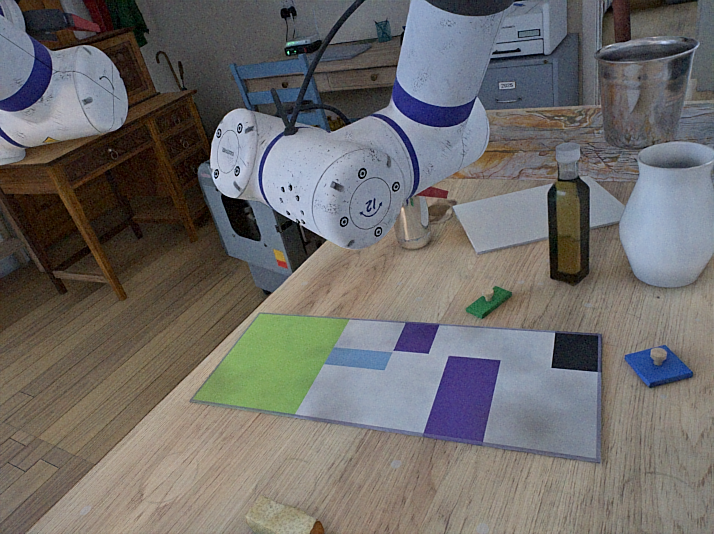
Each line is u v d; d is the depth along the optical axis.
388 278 0.982
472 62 0.498
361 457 0.659
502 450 0.626
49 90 0.601
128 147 2.689
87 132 0.653
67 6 3.448
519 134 1.439
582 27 2.691
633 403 0.644
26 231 2.711
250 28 3.640
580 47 2.755
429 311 0.875
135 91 2.986
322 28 3.386
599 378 0.683
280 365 0.832
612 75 1.154
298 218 0.549
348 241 0.523
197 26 3.843
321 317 0.917
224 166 0.615
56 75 0.603
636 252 0.786
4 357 2.492
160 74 4.100
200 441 0.736
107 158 2.587
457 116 0.549
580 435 0.618
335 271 1.041
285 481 0.652
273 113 3.939
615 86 1.161
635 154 1.198
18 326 2.714
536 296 0.852
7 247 3.113
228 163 0.609
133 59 2.964
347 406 0.731
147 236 3.349
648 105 1.146
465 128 0.592
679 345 0.706
